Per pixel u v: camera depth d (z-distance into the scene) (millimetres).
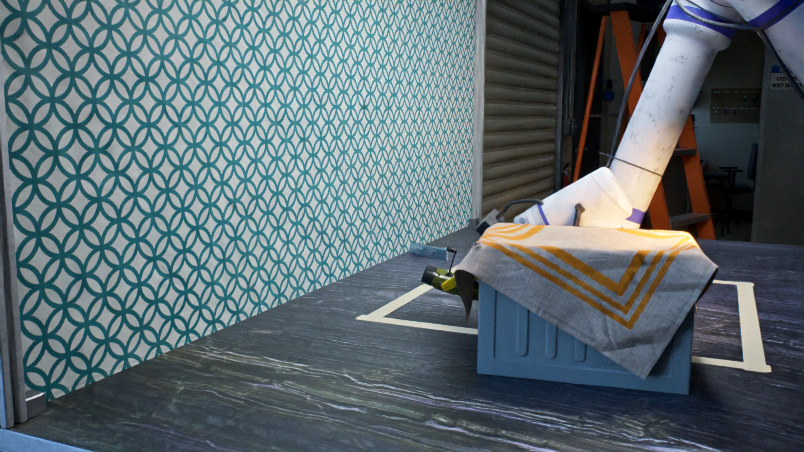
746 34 9226
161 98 1151
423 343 1251
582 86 6209
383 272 1811
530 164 4120
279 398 1005
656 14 3338
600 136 6315
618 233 1205
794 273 1829
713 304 1522
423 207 2184
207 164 1263
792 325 1373
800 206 6108
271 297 1469
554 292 1040
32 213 949
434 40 2181
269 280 1459
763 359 1179
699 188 3432
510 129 3735
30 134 939
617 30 3190
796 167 6085
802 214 6110
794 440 884
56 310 993
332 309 1465
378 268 1858
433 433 898
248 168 1372
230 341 1255
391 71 1920
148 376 1086
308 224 1583
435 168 2254
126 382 1061
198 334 1269
